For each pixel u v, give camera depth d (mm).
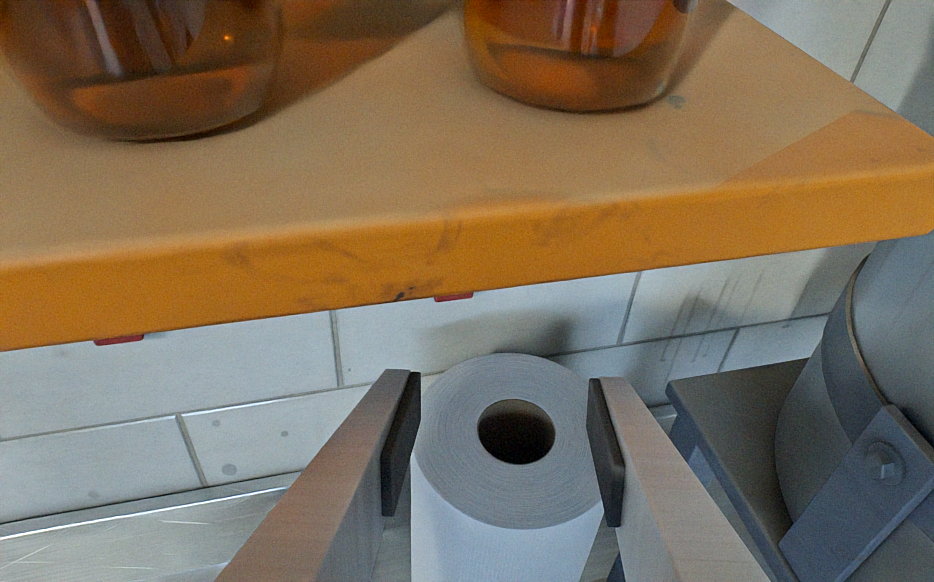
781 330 523
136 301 106
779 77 163
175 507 453
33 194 108
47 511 444
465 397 361
